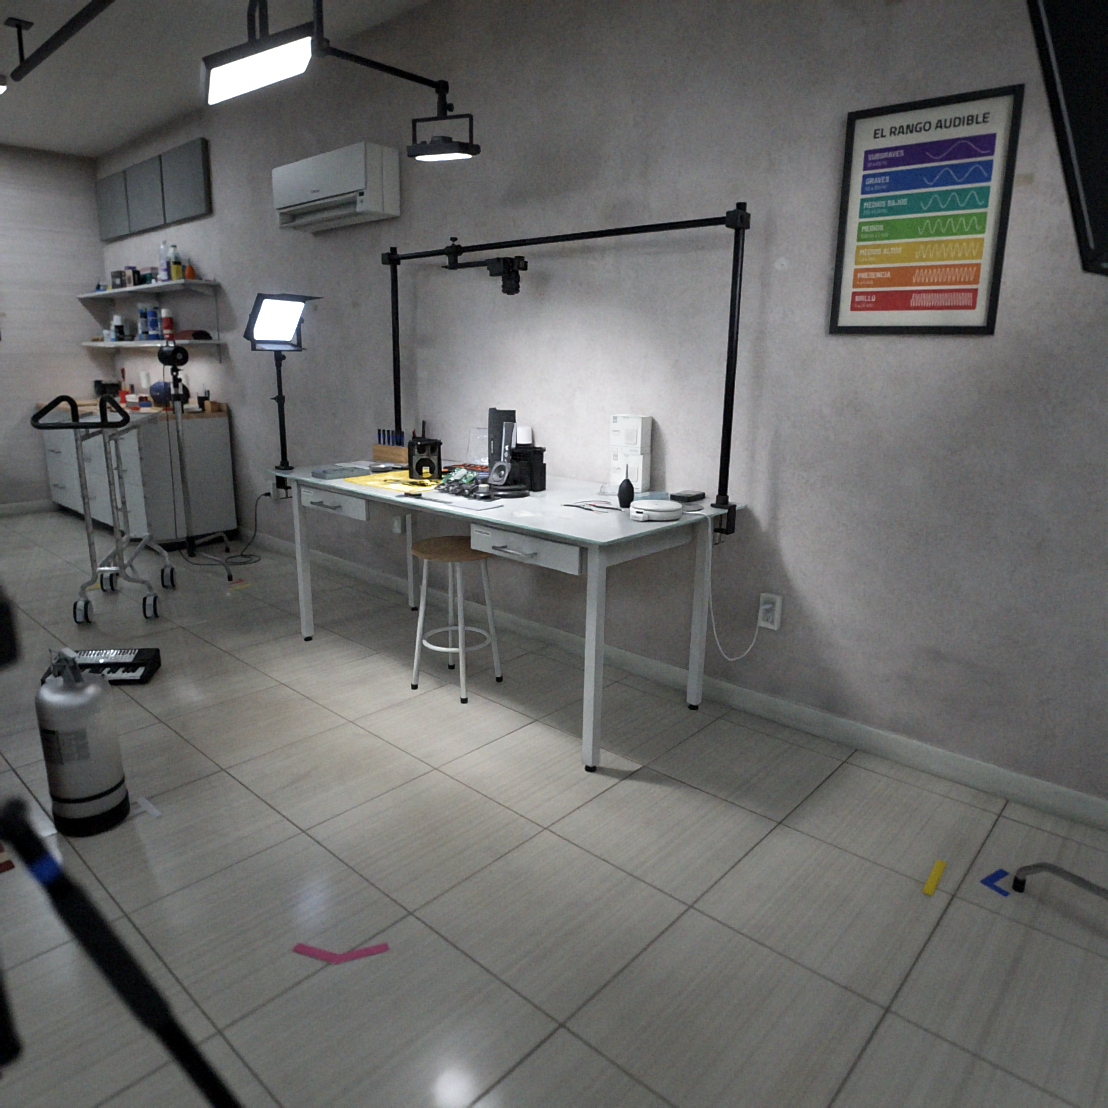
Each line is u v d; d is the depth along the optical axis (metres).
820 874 1.890
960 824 2.098
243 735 2.535
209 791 2.204
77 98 4.419
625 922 1.721
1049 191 1.903
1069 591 2.033
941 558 2.241
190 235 4.960
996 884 1.849
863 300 2.252
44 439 5.878
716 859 1.946
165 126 4.952
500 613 3.553
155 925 1.672
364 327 3.883
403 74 2.122
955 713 2.288
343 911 1.737
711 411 2.663
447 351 3.502
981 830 2.070
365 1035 1.412
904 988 1.534
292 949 1.614
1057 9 1.286
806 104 2.264
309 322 4.204
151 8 3.249
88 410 5.038
